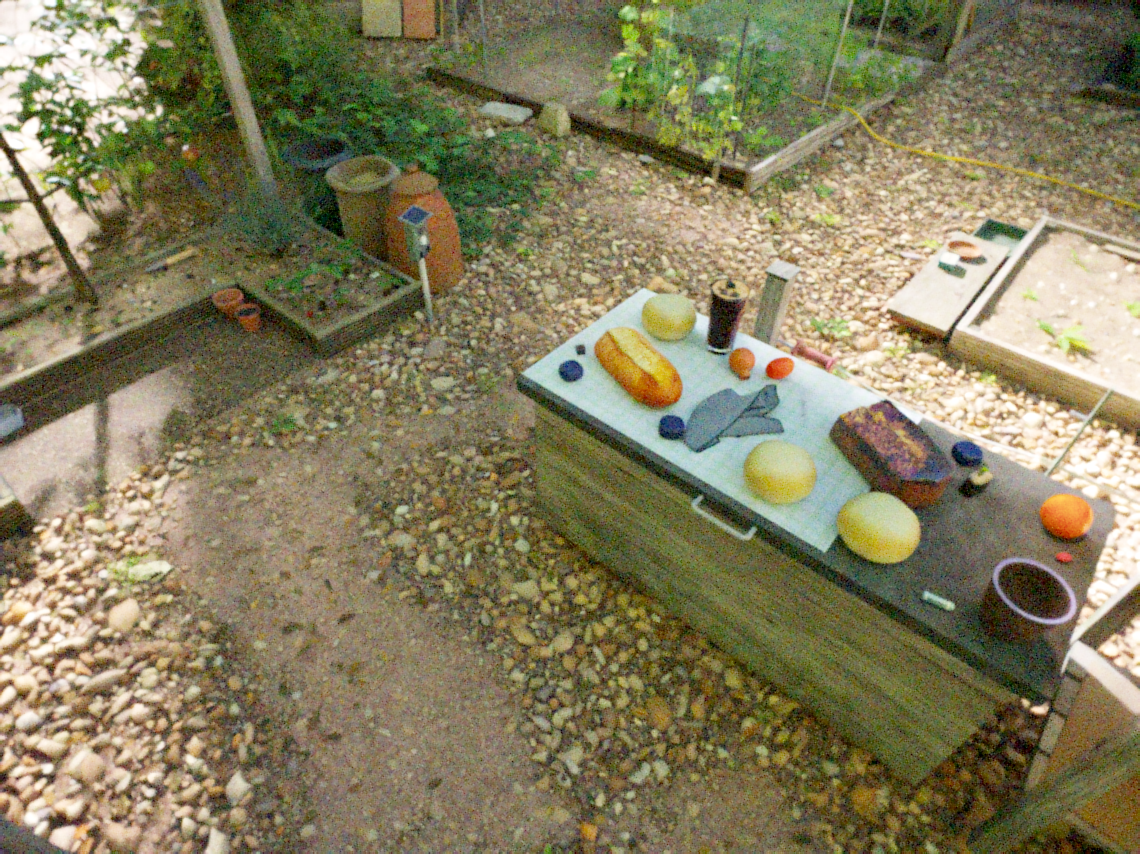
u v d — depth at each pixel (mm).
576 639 1772
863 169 3793
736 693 1642
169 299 2677
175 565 1895
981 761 1548
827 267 3068
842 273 3045
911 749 1399
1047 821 1219
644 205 3453
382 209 2877
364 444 2237
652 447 1417
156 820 1433
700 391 1544
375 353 2568
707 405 1490
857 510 1211
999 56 5254
